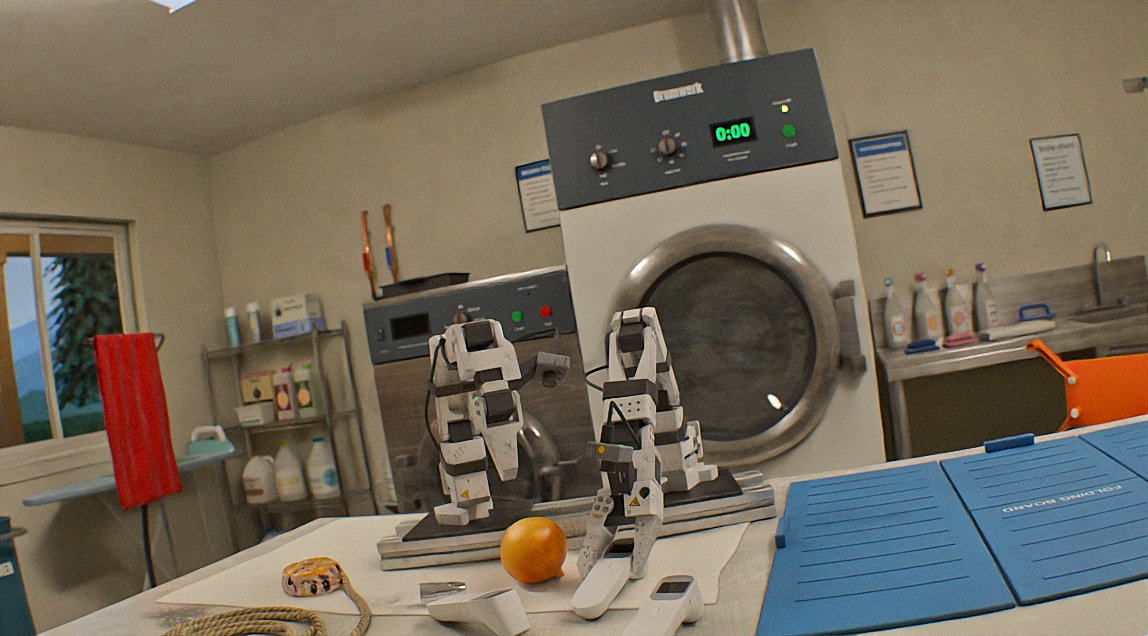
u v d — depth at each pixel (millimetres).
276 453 4208
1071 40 2887
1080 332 2439
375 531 1343
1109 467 842
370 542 1263
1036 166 2975
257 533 4214
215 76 3109
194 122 3620
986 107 3045
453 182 3805
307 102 3743
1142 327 2356
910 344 2788
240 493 4147
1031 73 2965
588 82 3580
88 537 3094
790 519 986
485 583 957
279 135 4105
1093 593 543
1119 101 2836
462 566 1049
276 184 4122
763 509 1030
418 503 2934
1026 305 2893
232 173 4215
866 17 3181
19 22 2090
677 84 2397
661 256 2394
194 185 4135
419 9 2915
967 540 748
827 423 2322
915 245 3185
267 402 4091
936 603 616
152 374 2708
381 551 1074
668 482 1094
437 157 3824
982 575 646
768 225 2347
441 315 2875
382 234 3934
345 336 3989
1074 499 771
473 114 3757
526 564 901
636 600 809
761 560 867
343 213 3999
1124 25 2790
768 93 2315
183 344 3916
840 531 885
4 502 2692
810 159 2289
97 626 898
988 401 3115
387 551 1073
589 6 3174
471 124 3763
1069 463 912
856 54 3208
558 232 3660
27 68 2443
